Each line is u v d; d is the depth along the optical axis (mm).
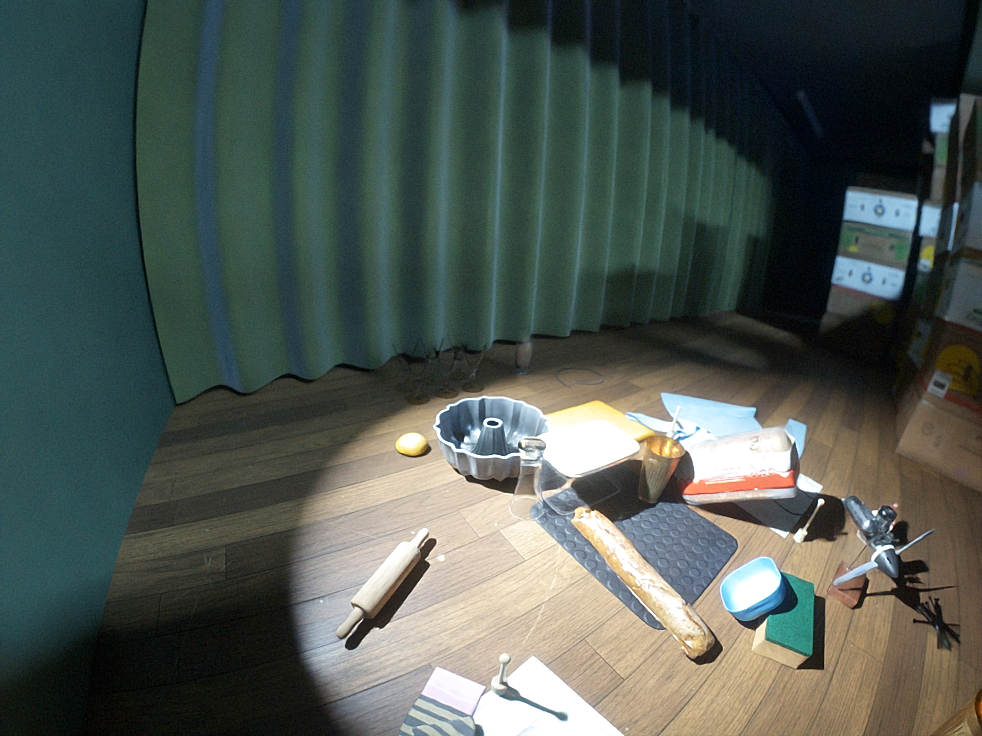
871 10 776
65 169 345
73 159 364
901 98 1342
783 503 615
